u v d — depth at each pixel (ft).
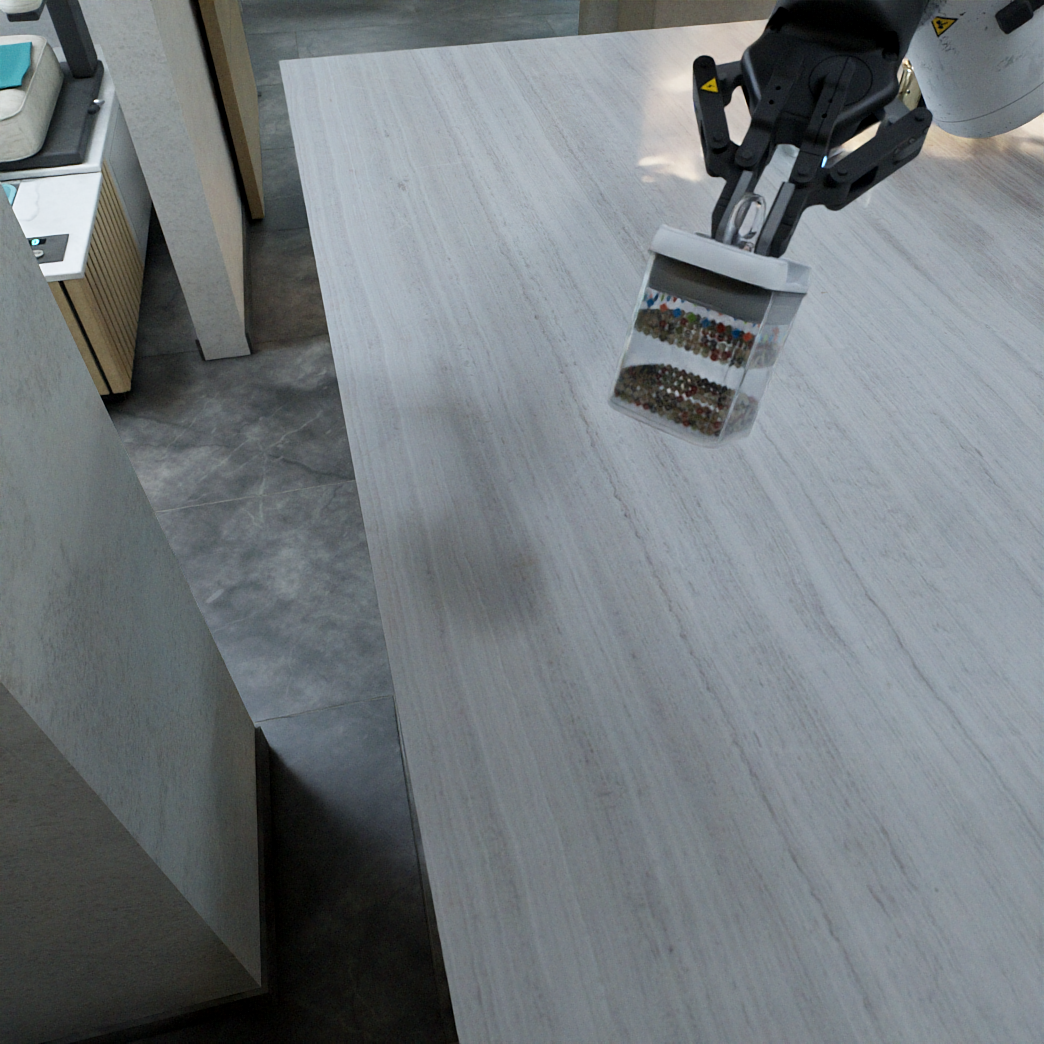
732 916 1.684
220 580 5.988
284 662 5.549
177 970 3.656
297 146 3.879
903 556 2.310
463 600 2.189
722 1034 1.547
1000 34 1.766
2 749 2.210
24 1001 3.498
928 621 2.168
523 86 4.369
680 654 2.090
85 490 2.809
